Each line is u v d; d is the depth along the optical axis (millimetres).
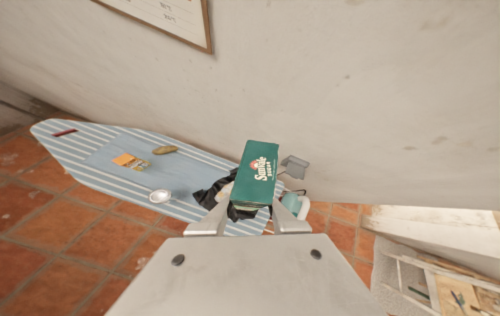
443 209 1171
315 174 564
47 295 845
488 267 1141
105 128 560
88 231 1015
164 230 1127
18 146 1139
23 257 888
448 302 994
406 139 250
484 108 169
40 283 859
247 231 518
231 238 81
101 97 602
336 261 68
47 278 874
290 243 78
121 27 241
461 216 1063
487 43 124
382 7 126
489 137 198
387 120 229
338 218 1553
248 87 266
